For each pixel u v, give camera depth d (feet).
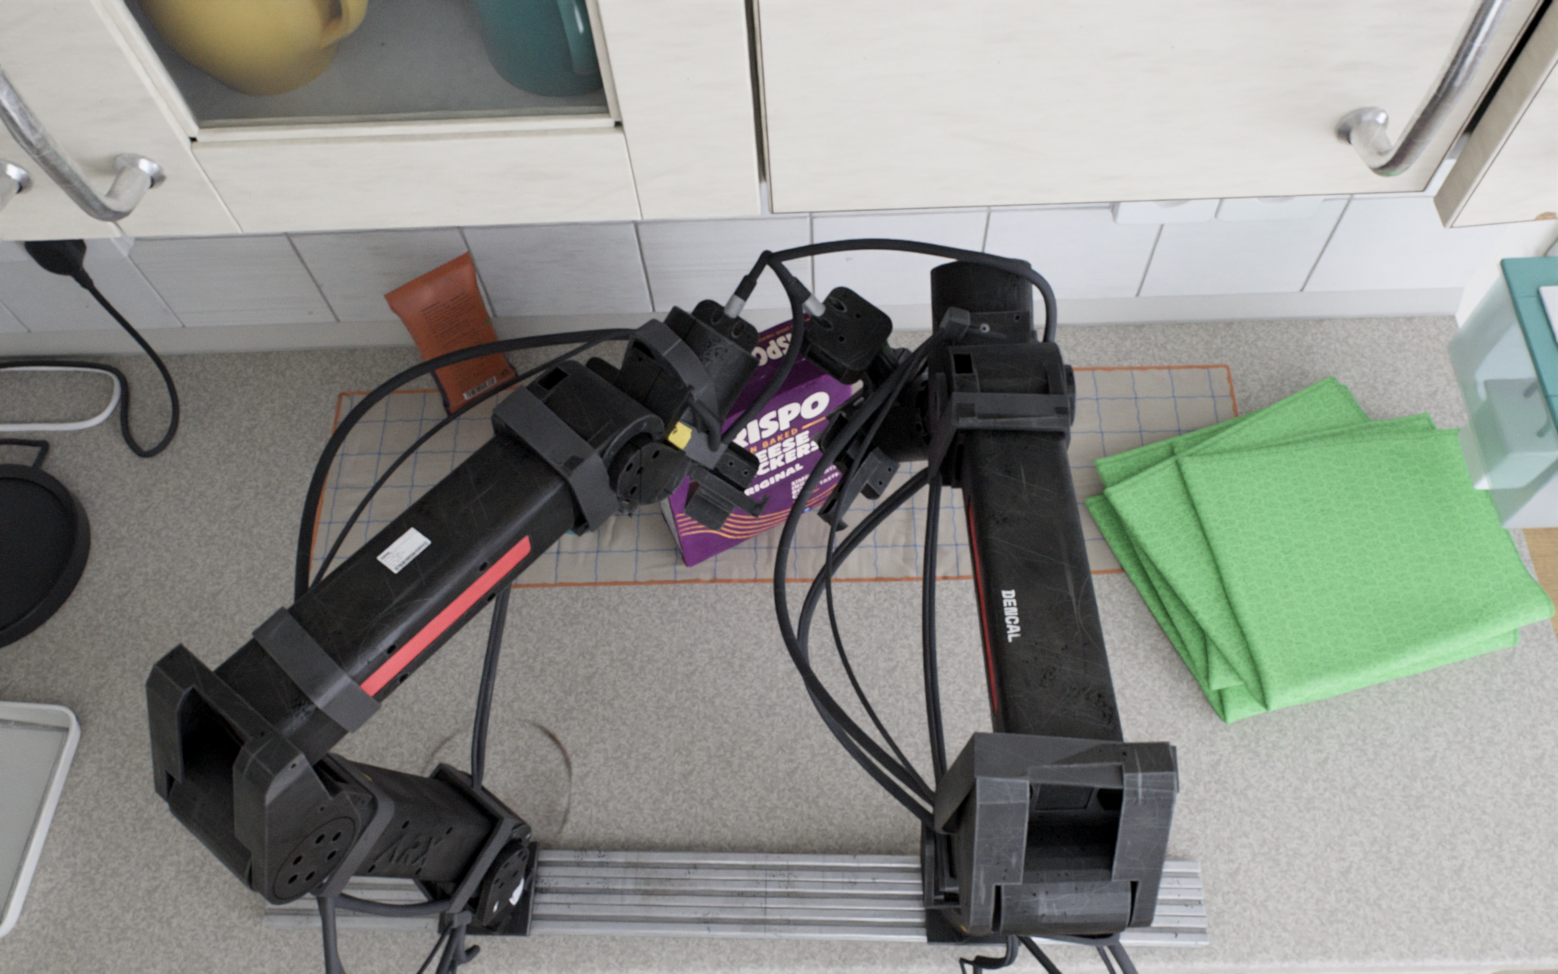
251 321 3.947
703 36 1.577
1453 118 1.715
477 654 3.517
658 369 2.355
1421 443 3.576
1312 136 1.743
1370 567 3.372
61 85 1.639
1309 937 3.087
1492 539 3.409
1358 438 3.554
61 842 3.319
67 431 3.915
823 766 3.331
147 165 1.758
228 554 3.693
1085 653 1.873
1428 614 3.302
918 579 3.565
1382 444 3.546
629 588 3.591
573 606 3.572
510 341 2.419
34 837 3.255
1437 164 1.795
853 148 1.756
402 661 2.002
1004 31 1.575
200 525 3.742
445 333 3.478
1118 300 3.881
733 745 3.367
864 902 3.102
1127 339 3.913
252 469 3.824
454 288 3.393
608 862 3.183
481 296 3.495
